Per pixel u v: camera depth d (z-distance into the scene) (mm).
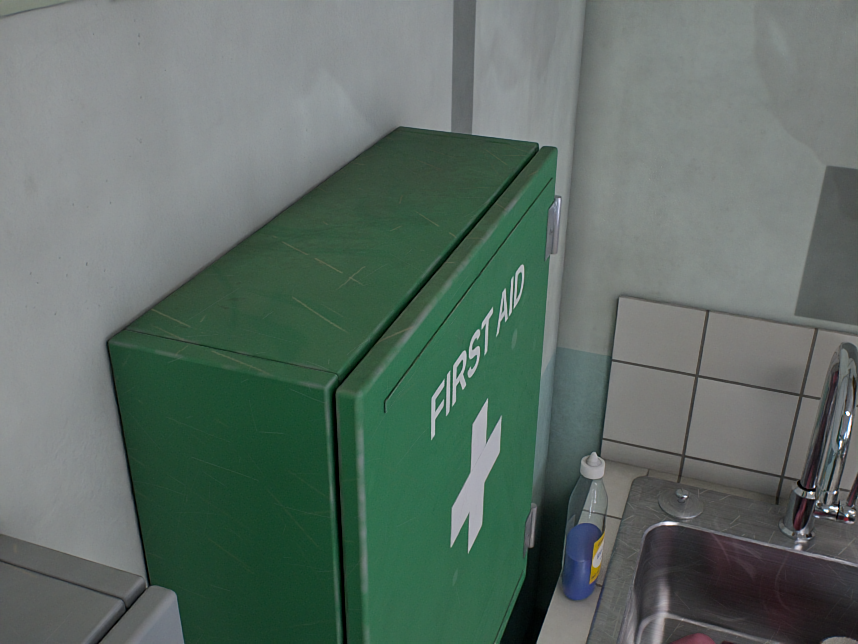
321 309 433
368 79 627
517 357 642
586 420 1547
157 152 422
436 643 564
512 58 956
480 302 523
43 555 346
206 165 461
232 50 465
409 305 441
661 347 1428
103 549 436
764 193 1283
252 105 492
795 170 1255
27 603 326
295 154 547
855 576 1346
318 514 409
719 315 1372
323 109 572
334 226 520
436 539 522
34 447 379
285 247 494
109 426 424
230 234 494
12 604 325
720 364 1406
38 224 359
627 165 1332
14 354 359
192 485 429
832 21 1161
